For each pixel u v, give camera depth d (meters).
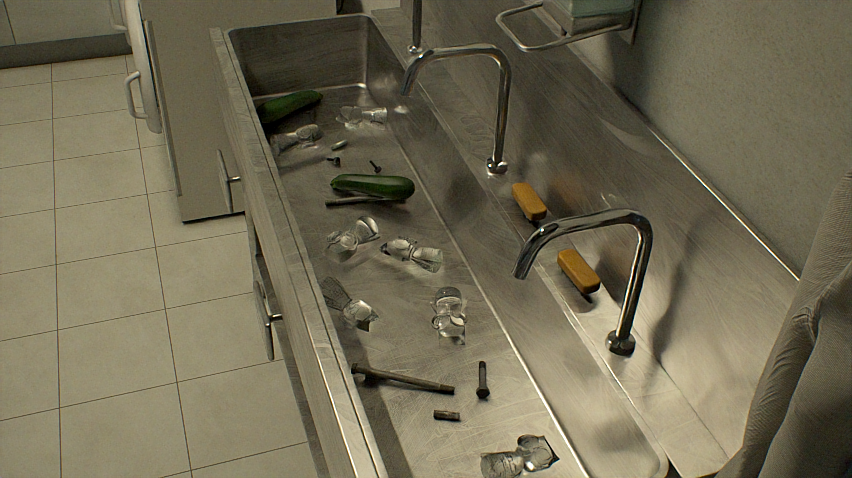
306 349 1.393
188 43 2.523
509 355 1.575
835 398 0.735
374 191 1.887
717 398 1.183
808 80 0.930
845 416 0.737
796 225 0.989
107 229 2.870
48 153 3.197
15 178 3.070
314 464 1.982
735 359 1.127
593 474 1.366
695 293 1.188
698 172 1.144
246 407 2.316
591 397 1.342
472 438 1.428
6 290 2.628
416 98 1.948
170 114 2.640
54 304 2.589
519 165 1.693
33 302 2.593
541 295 1.465
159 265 2.742
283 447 2.220
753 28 0.998
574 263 1.436
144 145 3.261
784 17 0.947
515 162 1.710
